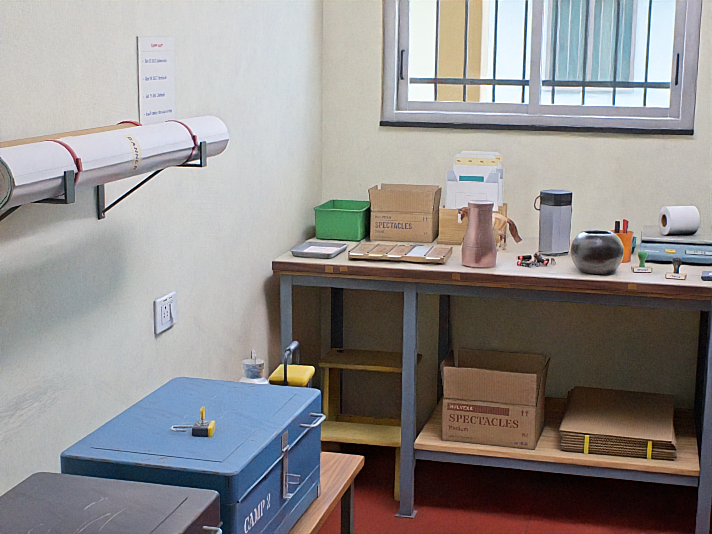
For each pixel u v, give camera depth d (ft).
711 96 12.939
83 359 8.372
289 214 13.014
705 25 12.819
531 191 13.621
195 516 6.545
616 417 12.388
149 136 7.430
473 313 14.060
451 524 12.128
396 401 14.509
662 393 13.675
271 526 7.951
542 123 13.544
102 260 8.576
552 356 13.918
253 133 11.677
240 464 7.344
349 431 12.888
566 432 11.961
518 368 12.655
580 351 13.823
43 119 7.626
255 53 11.597
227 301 11.222
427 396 14.397
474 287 11.685
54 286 7.897
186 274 10.173
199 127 8.242
